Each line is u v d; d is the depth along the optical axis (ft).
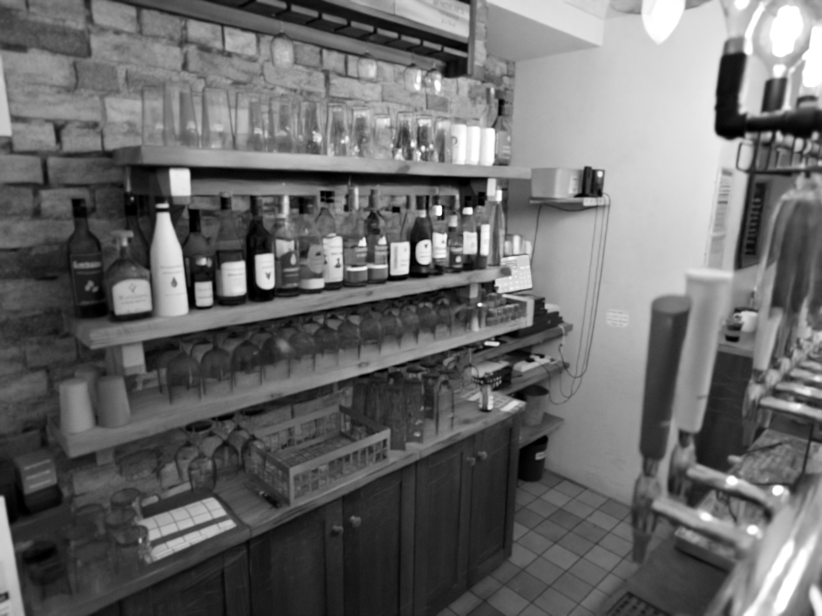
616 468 10.651
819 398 3.566
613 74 9.611
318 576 5.787
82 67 4.343
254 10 5.080
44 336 4.493
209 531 4.869
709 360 2.456
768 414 3.814
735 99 2.677
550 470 11.803
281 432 6.299
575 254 10.644
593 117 9.988
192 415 4.693
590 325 10.624
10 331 4.307
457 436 6.936
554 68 10.413
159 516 4.993
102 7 4.365
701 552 3.648
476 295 7.418
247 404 5.057
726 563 3.540
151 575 4.373
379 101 6.496
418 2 6.089
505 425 7.813
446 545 7.341
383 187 6.613
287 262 5.177
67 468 4.769
